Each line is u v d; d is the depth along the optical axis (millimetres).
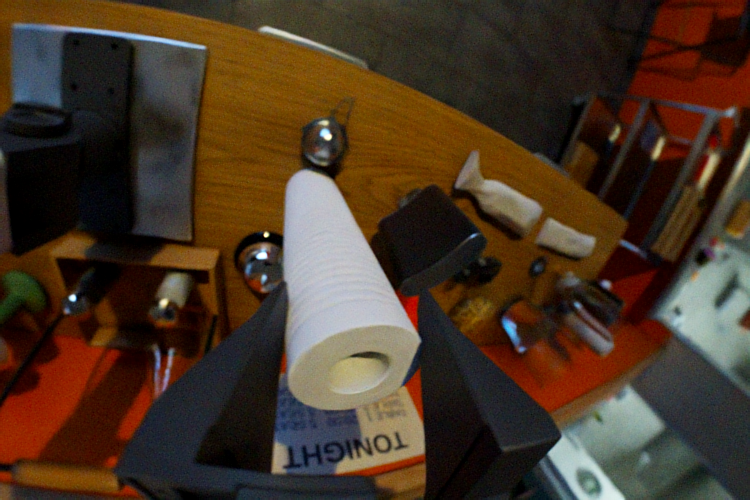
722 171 919
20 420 152
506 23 1026
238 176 265
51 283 221
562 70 1249
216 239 290
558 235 492
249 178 270
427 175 345
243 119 237
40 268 207
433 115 304
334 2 799
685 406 958
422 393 111
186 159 226
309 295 112
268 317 90
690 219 1080
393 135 302
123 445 207
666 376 1088
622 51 1291
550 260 557
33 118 87
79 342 270
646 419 3361
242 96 226
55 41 119
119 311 275
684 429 927
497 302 562
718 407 810
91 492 151
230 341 75
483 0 940
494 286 526
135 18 149
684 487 2248
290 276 135
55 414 184
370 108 277
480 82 1158
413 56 1005
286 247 168
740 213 965
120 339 271
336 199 215
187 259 259
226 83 213
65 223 119
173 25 167
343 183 313
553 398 549
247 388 71
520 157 381
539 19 1051
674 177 1162
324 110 262
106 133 163
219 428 53
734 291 2480
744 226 950
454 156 344
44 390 194
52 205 104
